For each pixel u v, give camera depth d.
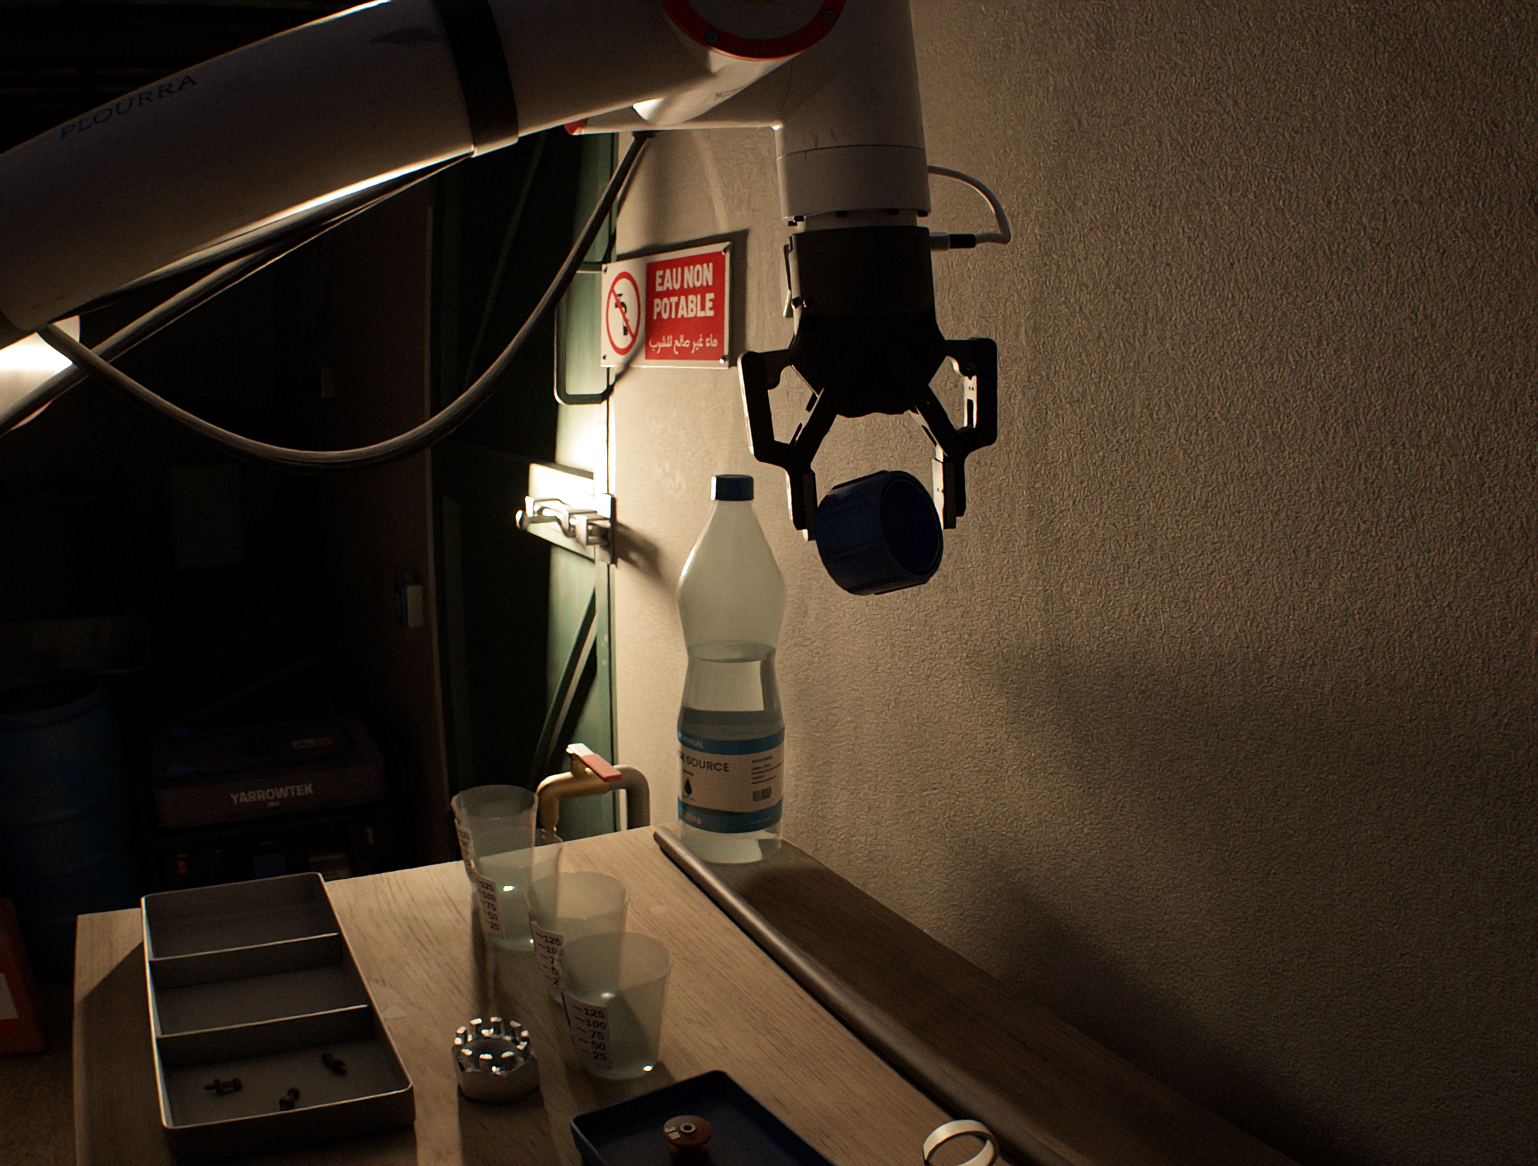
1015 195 0.658
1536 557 0.393
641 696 1.248
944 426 0.583
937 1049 0.642
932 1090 0.588
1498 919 0.415
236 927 0.740
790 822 0.990
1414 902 0.460
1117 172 0.582
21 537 4.041
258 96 0.331
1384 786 0.476
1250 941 0.556
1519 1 0.337
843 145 0.515
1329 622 0.501
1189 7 0.507
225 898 0.752
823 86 0.508
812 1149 0.520
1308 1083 0.516
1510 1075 0.400
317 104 0.340
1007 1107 0.579
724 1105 0.582
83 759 1.892
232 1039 0.578
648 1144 0.545
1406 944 0.463
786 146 0.534
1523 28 0.340
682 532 1.116
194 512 2.791
